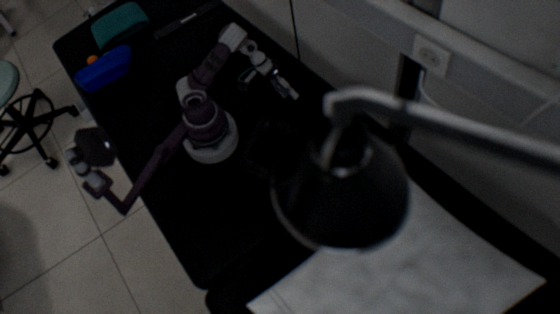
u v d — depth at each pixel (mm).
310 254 966
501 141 313
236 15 1593
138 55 1647
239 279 990
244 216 1101
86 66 1556
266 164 1173
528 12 668
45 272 1949
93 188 973
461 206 903
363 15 1011
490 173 976
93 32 1801
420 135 1157
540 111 696
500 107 773
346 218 482
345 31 1215
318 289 838
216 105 1186
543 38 671
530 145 299
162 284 1725
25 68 3013
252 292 959
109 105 1536
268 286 955
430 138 1120
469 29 795
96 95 1592
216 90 1406
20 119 2412
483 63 754
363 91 382
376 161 476
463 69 805
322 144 458
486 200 1048
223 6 1649
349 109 400
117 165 2204
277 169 587
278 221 1059
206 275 1039
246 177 1171
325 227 499
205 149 1225
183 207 1182
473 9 761
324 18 1280
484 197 1048
